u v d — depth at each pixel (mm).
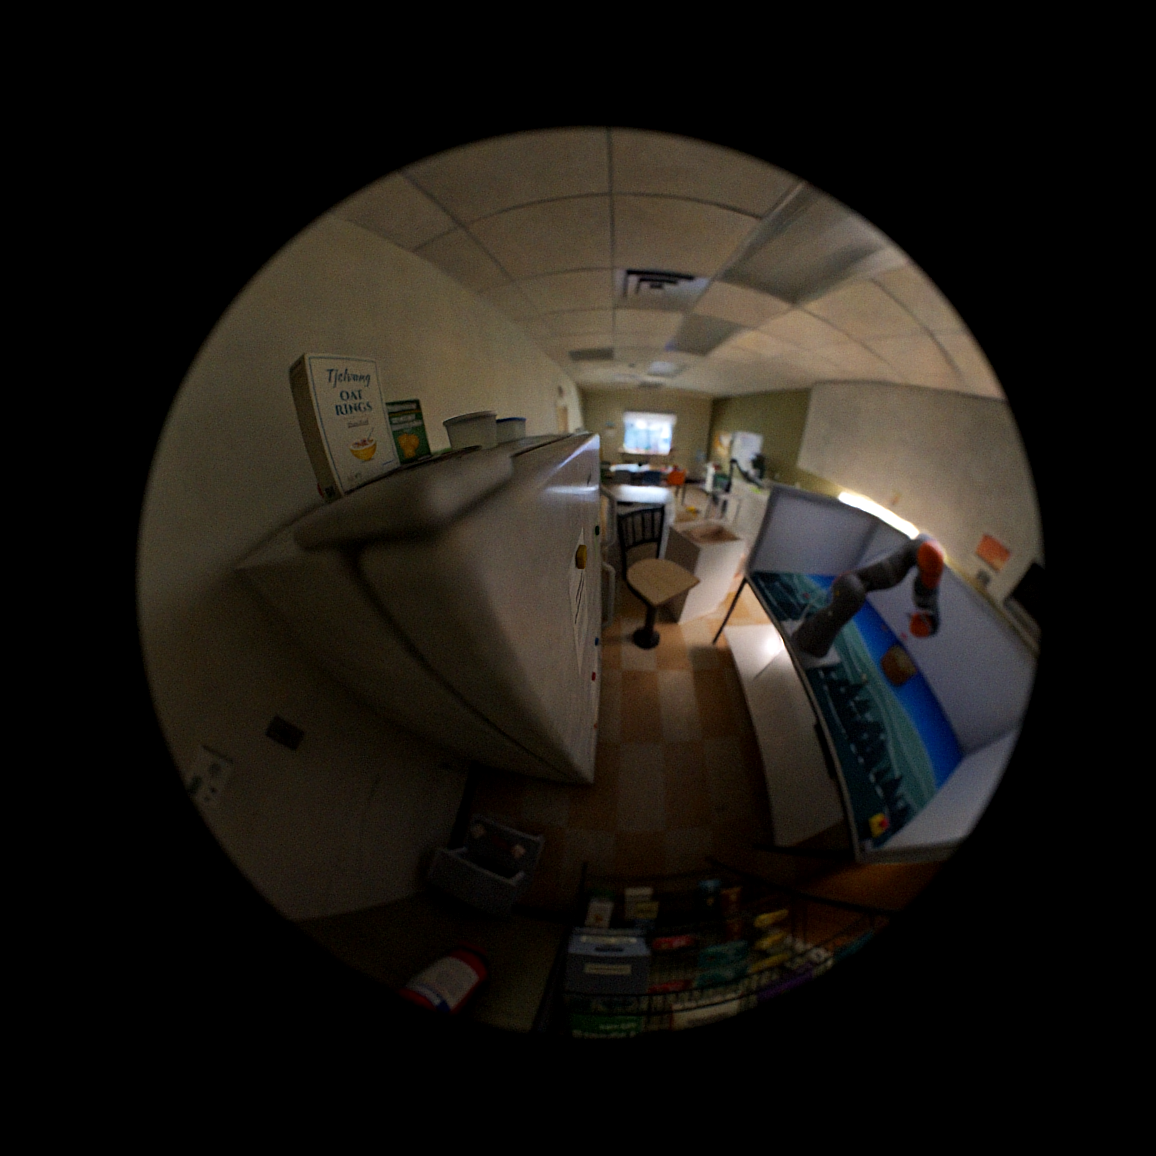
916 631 382
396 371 484
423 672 129
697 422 5426
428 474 63
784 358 1210
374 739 516
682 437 5799
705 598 2080
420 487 52
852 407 1048
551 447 263
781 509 1123
